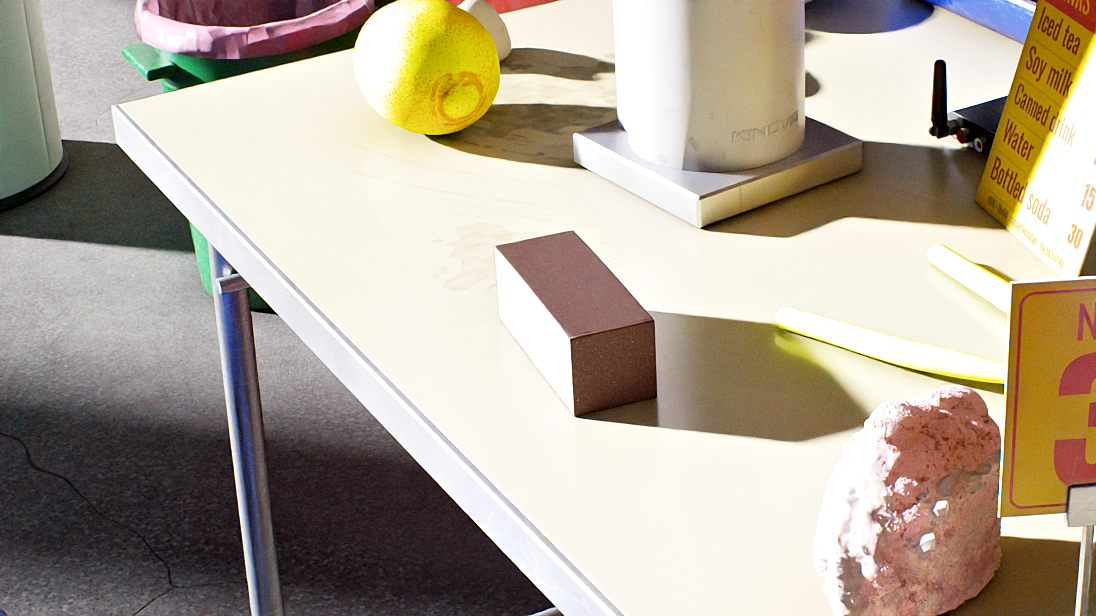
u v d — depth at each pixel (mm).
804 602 820
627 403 955
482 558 2142
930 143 1183
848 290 1039
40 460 2350
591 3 1405
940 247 1050
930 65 1282
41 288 2717
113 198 2945
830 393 955
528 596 2081
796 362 981
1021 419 692
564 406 958
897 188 1135
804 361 981
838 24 1349
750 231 1100
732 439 926
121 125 1290
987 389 950
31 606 2107
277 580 1445
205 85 1318
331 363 1046
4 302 2689
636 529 870
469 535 2179
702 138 1114
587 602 839
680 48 1095
